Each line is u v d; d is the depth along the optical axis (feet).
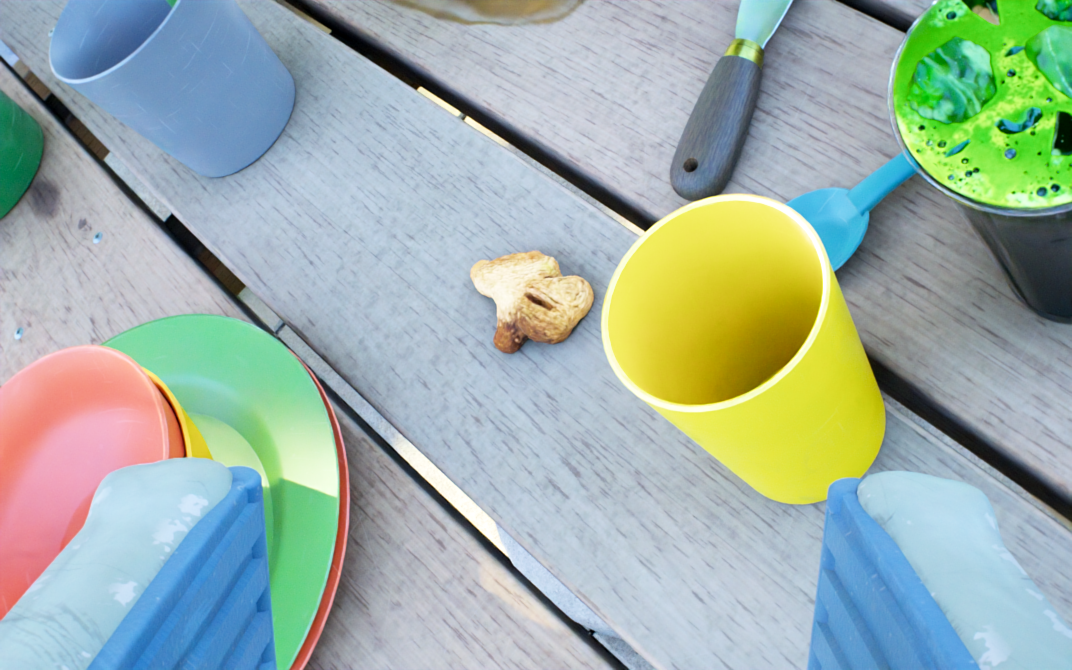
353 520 1.928
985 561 0.333
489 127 2.306
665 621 1.651
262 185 2.333
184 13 2.106
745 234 1.519
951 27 1.425
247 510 0.373
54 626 0.294
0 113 2.591
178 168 2.462
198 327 2.122
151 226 2.425
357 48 2.605
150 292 2.343
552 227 2.005
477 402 1.924
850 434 1.527
